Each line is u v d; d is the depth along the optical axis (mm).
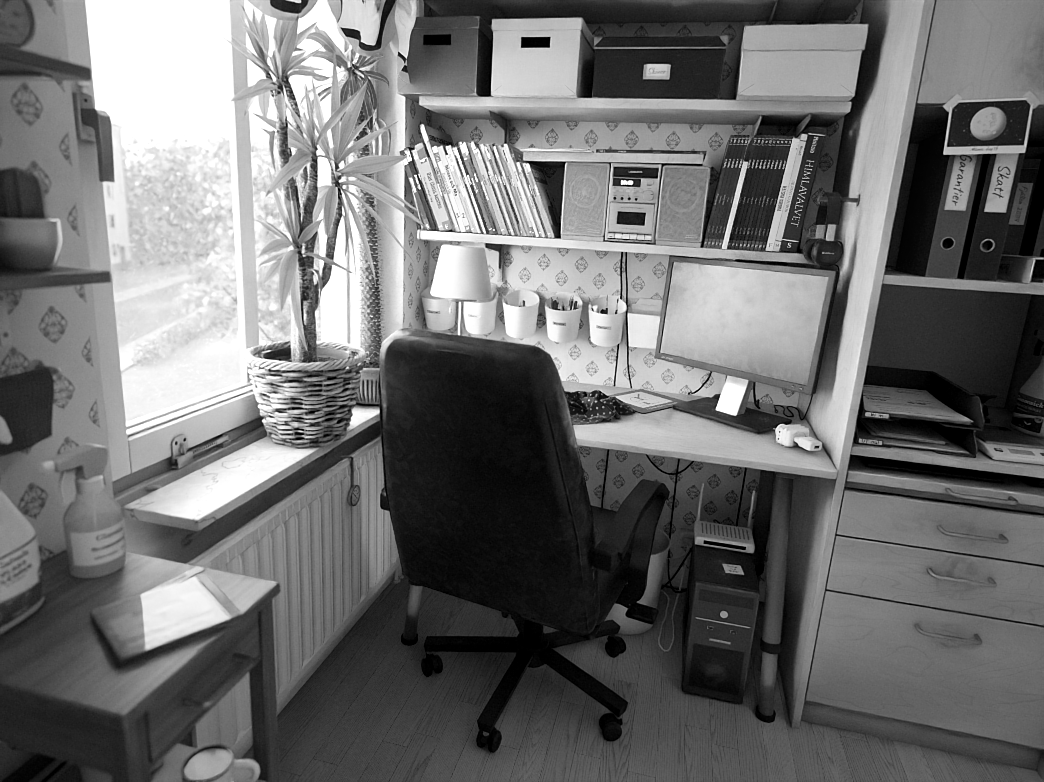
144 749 732
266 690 961
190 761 953
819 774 1598
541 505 1269
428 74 1907
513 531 1340
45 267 836
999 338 1969
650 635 2105
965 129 1355
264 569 1423
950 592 1568
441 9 1984
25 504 960
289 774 1515
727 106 1766
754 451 1663
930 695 1635
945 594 1572
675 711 1780
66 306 988
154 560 989
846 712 1734
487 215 2004
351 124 1503
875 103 1609
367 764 1555
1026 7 1287
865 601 1623
